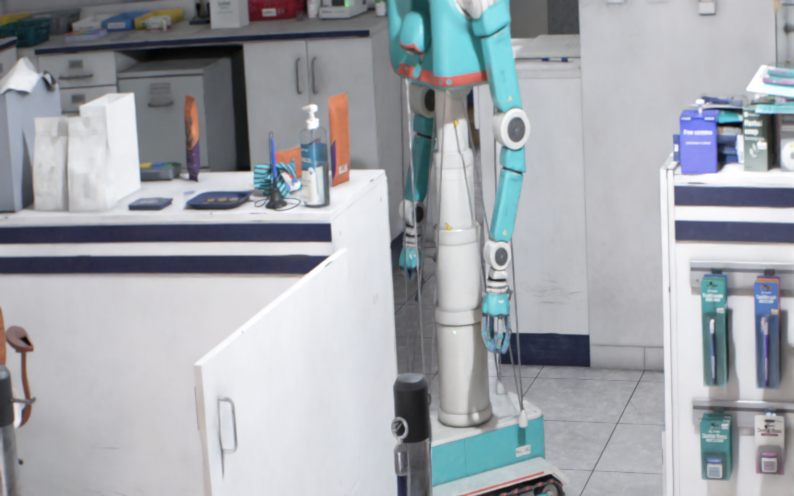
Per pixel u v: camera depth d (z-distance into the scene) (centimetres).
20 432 497.1
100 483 493.4
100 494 494.3
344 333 456.2
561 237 654.9
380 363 494.6
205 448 382.4
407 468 323.8
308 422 435.4
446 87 496.5
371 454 489.2
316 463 441.3
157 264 470.3
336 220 457.1
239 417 397.0
